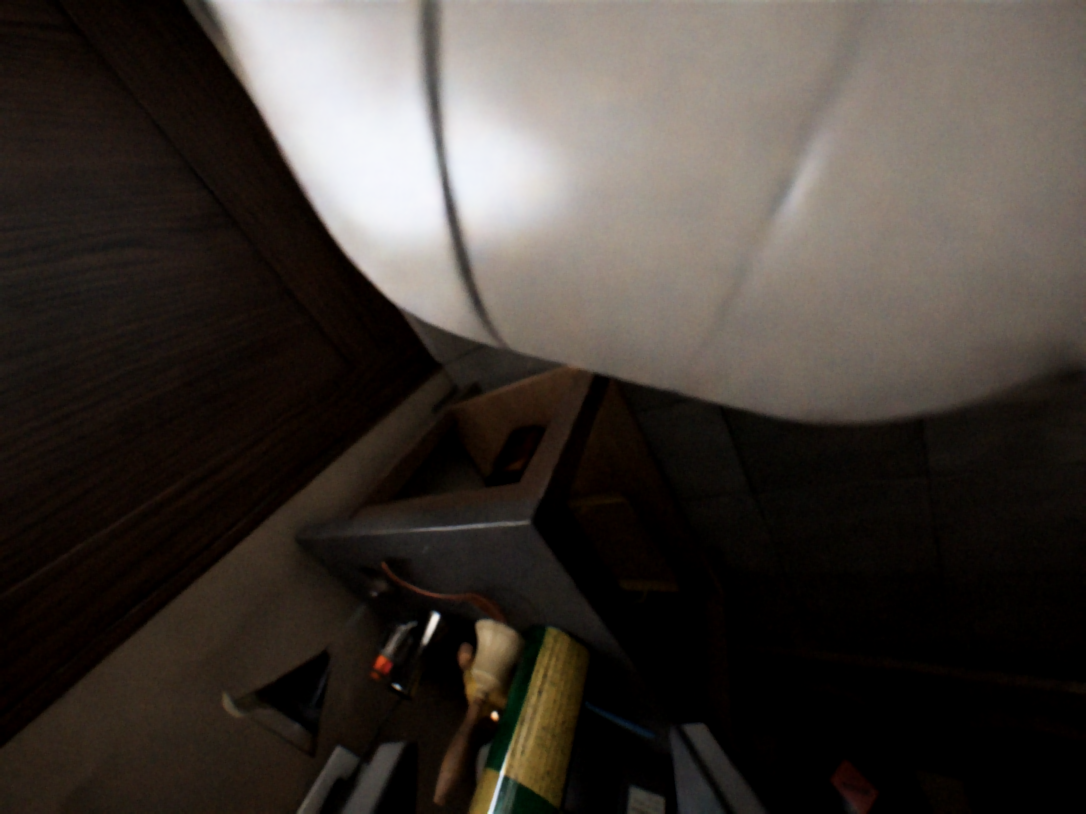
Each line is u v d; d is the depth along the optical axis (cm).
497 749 32.4
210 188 61.3
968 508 67.4
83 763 37.1
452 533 36.3
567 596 35.1
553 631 39.5
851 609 92.2
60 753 36.2
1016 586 72.7
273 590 53.6
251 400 58.8
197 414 52.8
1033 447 58.3
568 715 34.2
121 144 53.8
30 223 44.6
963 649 86.5
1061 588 69.6
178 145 59.0
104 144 52.3
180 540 47.2
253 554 52.8
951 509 68.7
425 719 67.0
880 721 93.0
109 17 55.9
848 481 73.0
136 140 55.5
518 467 64.1
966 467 63.6
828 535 82.0
